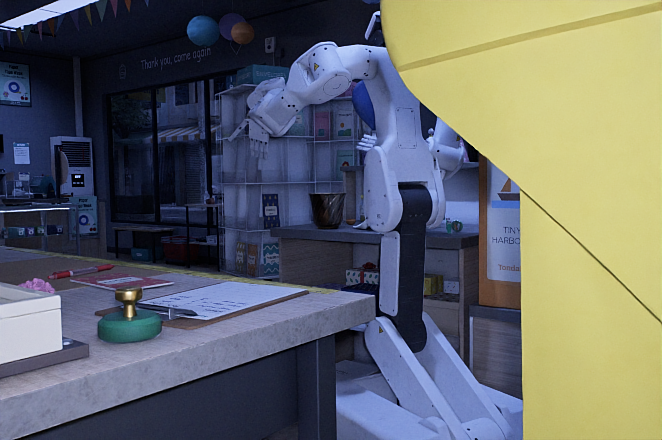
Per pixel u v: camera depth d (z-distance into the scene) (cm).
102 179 923.4
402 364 179.6
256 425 77.8
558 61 44.1
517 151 47.0
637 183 40.5
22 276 105.7
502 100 47.7
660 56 39.0
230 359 63.4
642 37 39.7
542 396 48.6
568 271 46.3
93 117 928.8
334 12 623.9
